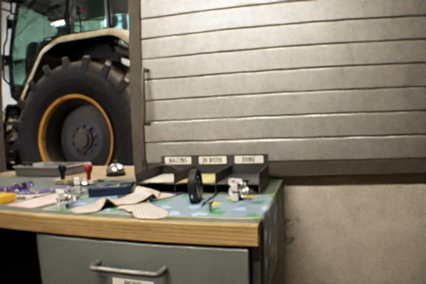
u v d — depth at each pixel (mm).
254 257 723
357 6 1169
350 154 1202
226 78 1298
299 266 1297
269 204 874
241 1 1269
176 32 1337
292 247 1301
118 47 5134
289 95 1245
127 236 772
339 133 1208
